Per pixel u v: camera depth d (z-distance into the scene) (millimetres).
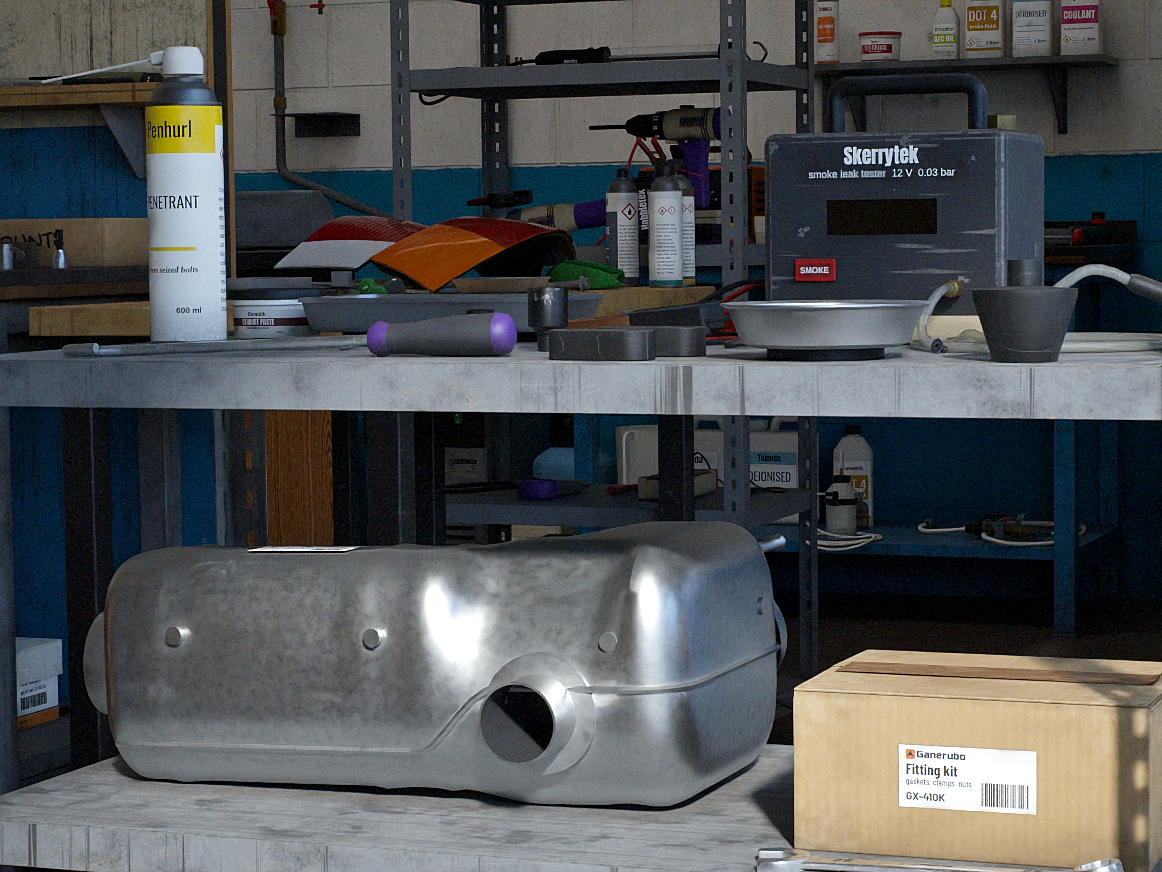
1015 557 6613
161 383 2132
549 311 2201
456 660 2204
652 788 2178
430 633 2206
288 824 2180
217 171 2413
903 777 2033
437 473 5006
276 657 2255
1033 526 7054
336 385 2079
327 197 7751
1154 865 1992
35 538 4635
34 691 4329
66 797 2296
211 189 2407
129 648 2303
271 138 7888
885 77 2313
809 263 2272
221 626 2273
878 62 7016
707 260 4893
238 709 2271
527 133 7608
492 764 2211
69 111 4555
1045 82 7090
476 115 7658
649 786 2177
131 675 2304
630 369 1994
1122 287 7056
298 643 2247
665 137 5221
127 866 2173
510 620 2211
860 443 7063
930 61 6968
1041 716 1994
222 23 4500
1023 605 7082
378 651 2222
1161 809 2015
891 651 2228
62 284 4073
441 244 4496
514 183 7633
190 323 2404
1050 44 6948
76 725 3966
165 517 4422
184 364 2124
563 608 2202
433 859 2077
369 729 2230
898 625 6751
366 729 2231
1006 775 2005
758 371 1960
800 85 5181
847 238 2261
